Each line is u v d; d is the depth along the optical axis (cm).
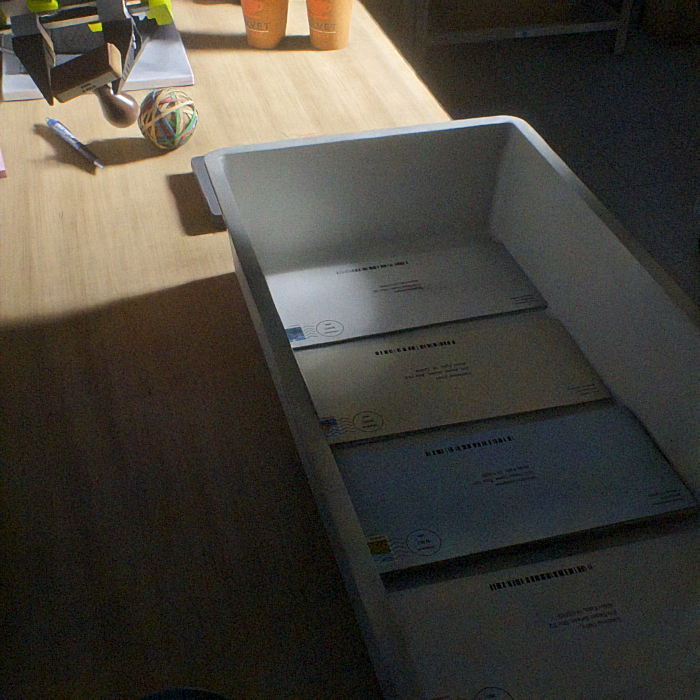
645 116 314.4
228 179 87.2
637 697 46.3
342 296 88.5
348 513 54.6
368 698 58.7
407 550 65.6
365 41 135.1
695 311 69.8
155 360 82.2
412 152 90.9
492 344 83.7
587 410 78.1
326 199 91.0
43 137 111.7
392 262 92.8
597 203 80.9
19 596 63.7
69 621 62.4
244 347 83.8
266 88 122.9
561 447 73.5
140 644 61.2
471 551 65.6
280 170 88.2
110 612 63.0
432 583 64.8
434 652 59.3
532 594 62.7
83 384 79.7
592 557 65.1
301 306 87.1
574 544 67.6
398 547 65.8
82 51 124.2
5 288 89.4
